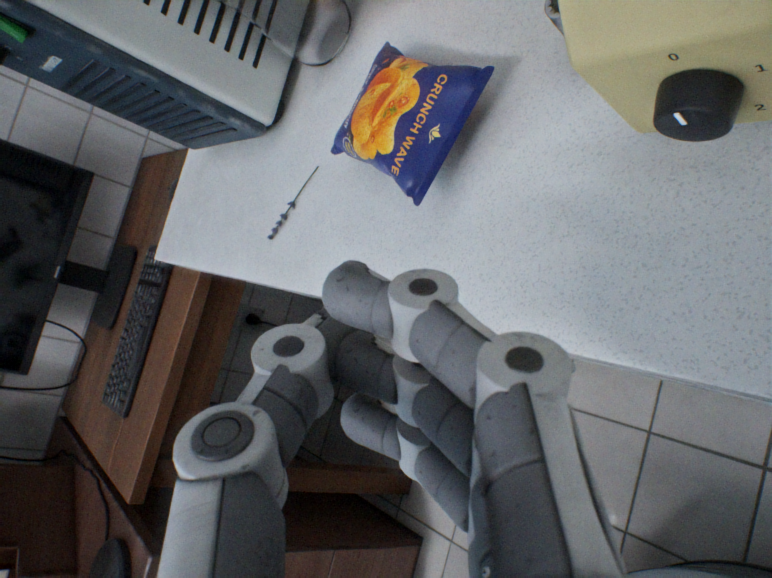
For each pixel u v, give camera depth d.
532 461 0.116
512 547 0.105
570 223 0.313
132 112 0.645
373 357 0.192
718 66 0.217
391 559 1.302
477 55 0.408
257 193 0.617
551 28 0.362
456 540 1.378
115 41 0.496
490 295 0.341
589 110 0.324
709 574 0.771
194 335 1.069
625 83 0.246
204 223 0.707
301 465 1.311
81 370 1.461
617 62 0.233
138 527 0.992
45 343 1.483
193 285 1.066
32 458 1.494
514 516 0.109
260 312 1.821
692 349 0.249
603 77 0.246
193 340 1.070
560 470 0.117
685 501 1.038
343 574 1.214
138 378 1.138
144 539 0.954
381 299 0.170
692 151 0.273
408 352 0.172
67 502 1.219
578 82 0.335
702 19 0.201
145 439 1.042
